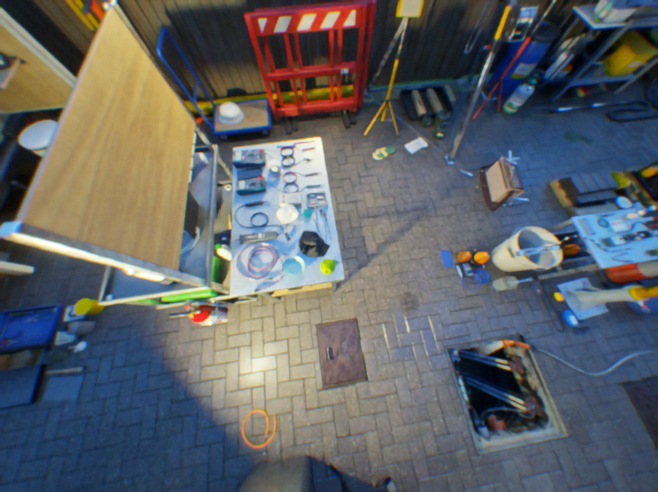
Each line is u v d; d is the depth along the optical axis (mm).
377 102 2727
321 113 2659
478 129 2554
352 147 2458
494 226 2089
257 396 1589
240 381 1626
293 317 1791
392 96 2767
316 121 2611
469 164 2364
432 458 1458
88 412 1557
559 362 1666
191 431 1515
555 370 1644
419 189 2247
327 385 1613
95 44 634
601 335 1732
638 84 2837
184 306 1501
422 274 1919
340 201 2198
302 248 1156
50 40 1936
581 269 1558
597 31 2570
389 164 2367
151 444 1490
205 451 1475
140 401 1581
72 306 1806
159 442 1494
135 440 1497
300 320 1782
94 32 1902
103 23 673
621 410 1550
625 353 1685
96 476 1430
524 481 1414
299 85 2624
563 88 2567
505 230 2073
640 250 1470
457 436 1500
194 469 1442
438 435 1504
